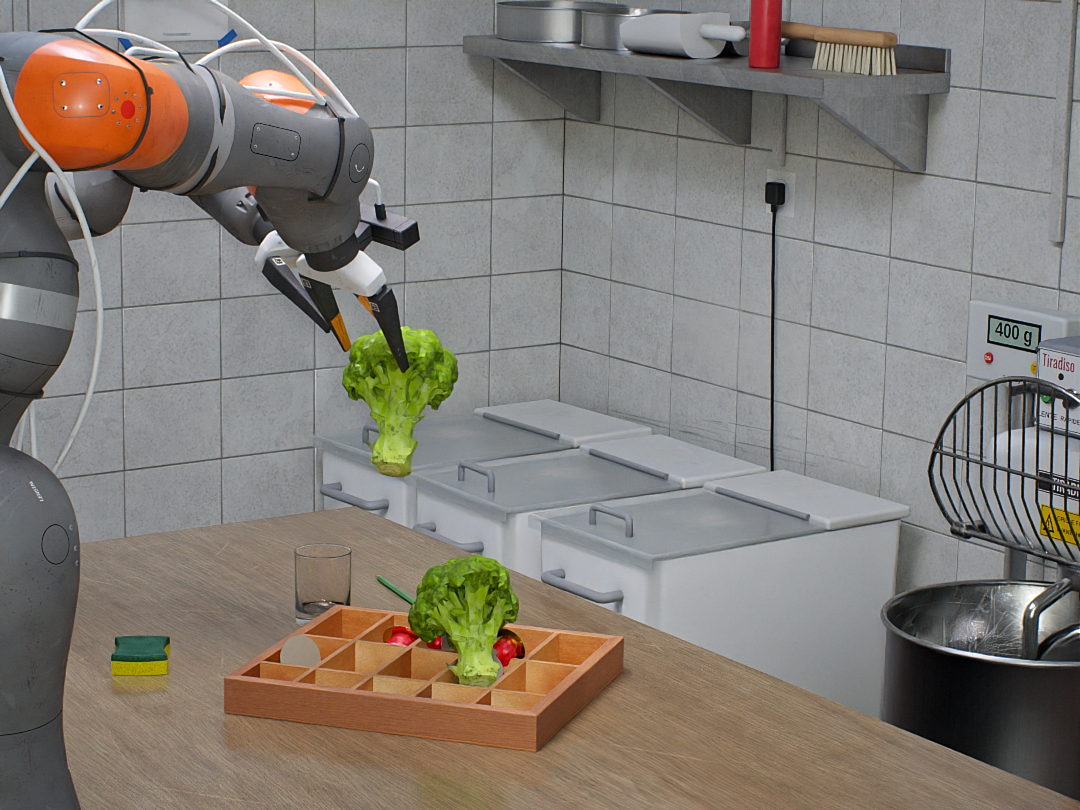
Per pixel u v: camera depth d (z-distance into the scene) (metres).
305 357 5.232
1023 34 4.411
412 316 5.356
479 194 5.397
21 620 2.581
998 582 3.949
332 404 5.286
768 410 5.044
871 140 4.549
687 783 3.082
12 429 2.699
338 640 3.461
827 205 4.849
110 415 5.014
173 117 2.681
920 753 3.199
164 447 5.090
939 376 4.655
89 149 2.597
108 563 3.977
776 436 5.032
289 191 2.950
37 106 2.581
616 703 3.366
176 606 3.759
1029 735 3.580
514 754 3.170
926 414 4.691
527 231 5.479
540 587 3.889
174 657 3.524
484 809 2.987
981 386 3.761
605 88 5.359
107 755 3.141
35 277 2.601
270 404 5.206
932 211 4.628
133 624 3.669
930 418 4.684
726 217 5.088
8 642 2.583
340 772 3.098
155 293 5.023
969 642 3.956
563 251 5.533
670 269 5.247
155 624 3.671
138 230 4.980
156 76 2.657
